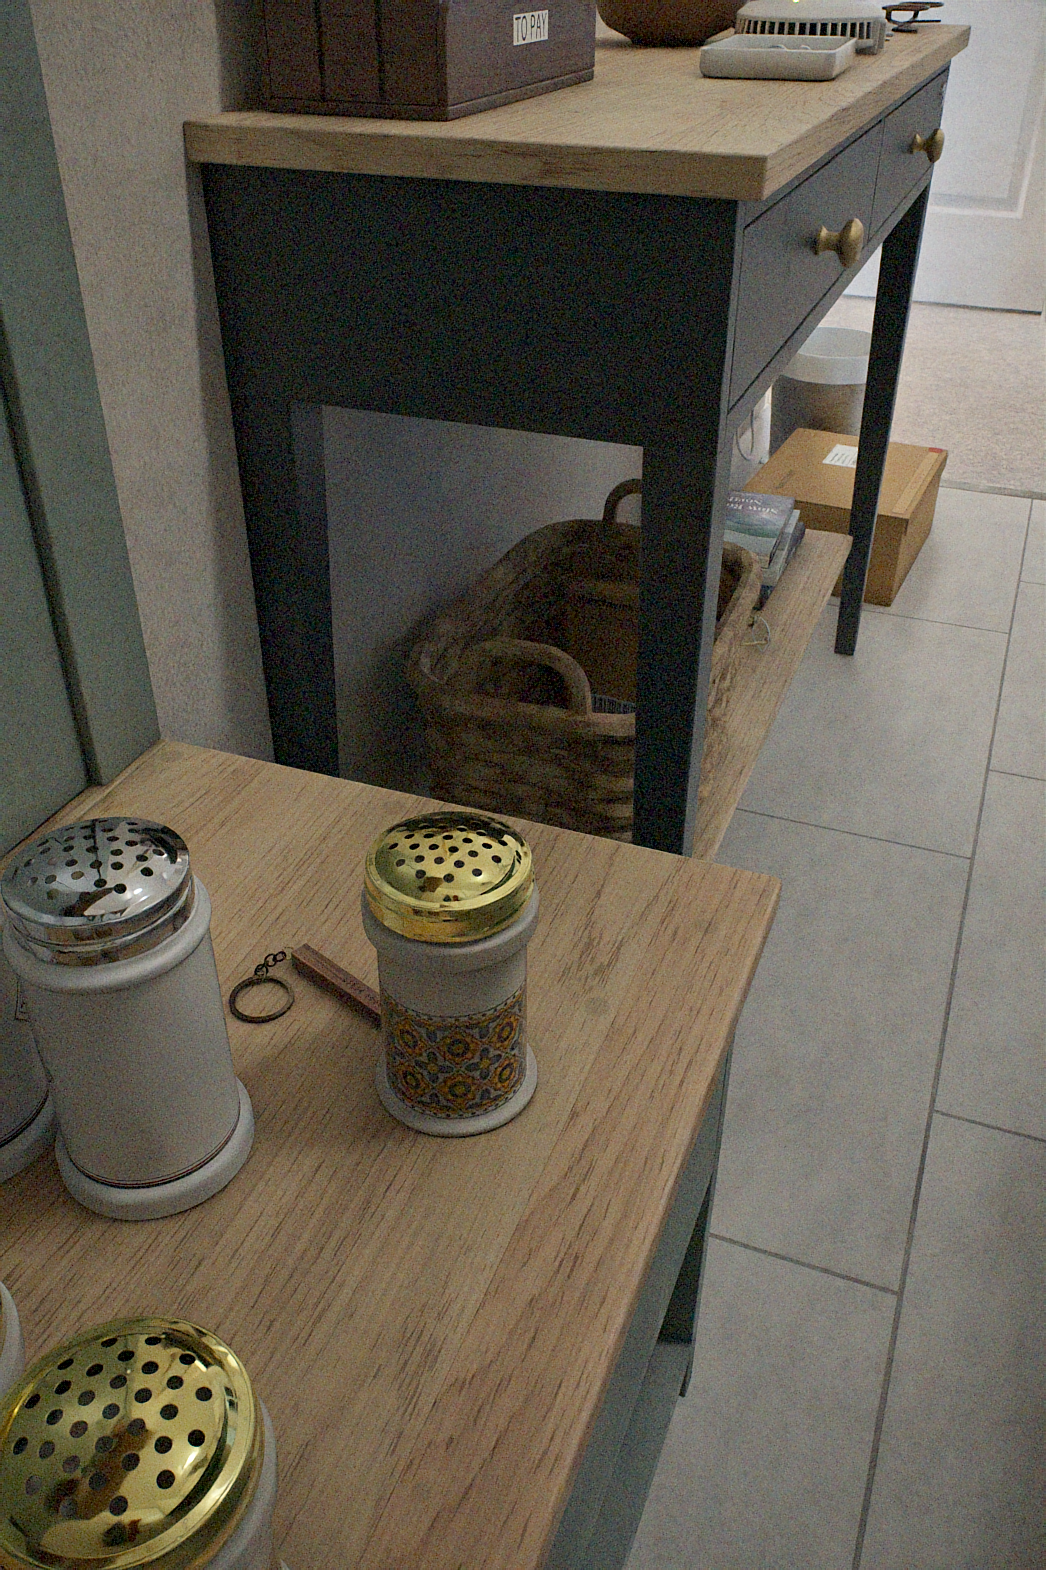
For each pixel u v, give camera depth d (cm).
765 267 76.1
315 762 98.2
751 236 71.0
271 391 82.6
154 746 80.0
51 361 64.8
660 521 77.5
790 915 140.2
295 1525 41.0
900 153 123.4
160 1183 50.1
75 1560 28.7
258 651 94.1
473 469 124.9
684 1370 89.5
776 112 78.1
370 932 50.0
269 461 85.4
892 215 127.3
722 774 129.1
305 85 75.5
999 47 327.0
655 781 87.5
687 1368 92.2
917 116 130.0
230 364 82.6
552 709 99.9
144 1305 47.5
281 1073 57.1
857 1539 86.1
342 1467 42.5
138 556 78.6
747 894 67.8
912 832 153.2
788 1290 101.7
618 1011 60.4
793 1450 91.1
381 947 49.6
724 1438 91.8
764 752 167.8
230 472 86.0
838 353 242.4
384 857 49.6
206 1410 30.9
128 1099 47.4
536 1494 41.8
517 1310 47.4
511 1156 53.3
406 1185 52.1
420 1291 48.0
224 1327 46.8
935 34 134.4
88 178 68.0
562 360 74.5
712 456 74.3
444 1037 51.5
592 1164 53.0
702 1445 91.4
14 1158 51.9
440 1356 45.9
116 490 71.6
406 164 70.7
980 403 290.7
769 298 79.0
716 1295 101.3
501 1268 48.9
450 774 108.2
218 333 81.6
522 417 77.2
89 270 69.5
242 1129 52.7
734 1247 105.0
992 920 139.7
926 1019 127.0
